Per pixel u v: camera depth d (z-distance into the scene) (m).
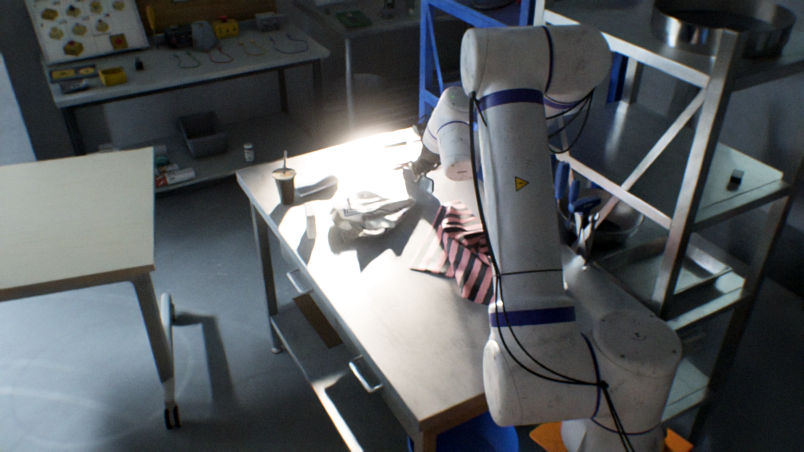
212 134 3.763
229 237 3.379
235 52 3.289
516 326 1.227
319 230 2.011
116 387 2.572
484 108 1.312
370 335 1.645
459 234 1.970
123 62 3.180
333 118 3.829
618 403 1.226
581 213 1.676
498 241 1.278
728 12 1.709
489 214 1.304
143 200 2.261
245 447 2.348
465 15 2.108
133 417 2.455
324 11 3.592
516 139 1.273
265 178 2.260
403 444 2.114
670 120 2.046
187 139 3.459
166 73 3.069
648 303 1.828
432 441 1.541
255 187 2.213
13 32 3.236
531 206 1.257
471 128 1.303
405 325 1.674
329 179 2.211
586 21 1.703
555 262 1.260
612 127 2.007
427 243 1.953
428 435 1.521
